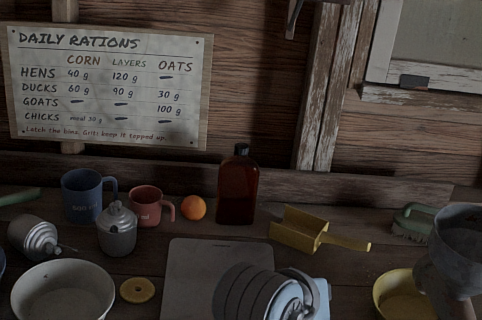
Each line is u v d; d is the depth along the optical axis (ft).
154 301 3.795
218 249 4.201
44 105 4.288
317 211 4.886
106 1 4.202
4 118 4.673
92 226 4.336
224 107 4.790
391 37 4.237
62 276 3.721
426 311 4.030
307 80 4.475
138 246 4.224
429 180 4.970
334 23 4.149
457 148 5.186
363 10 4.113
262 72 4.640
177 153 5.003
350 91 4.789
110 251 4.029
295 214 4.630
